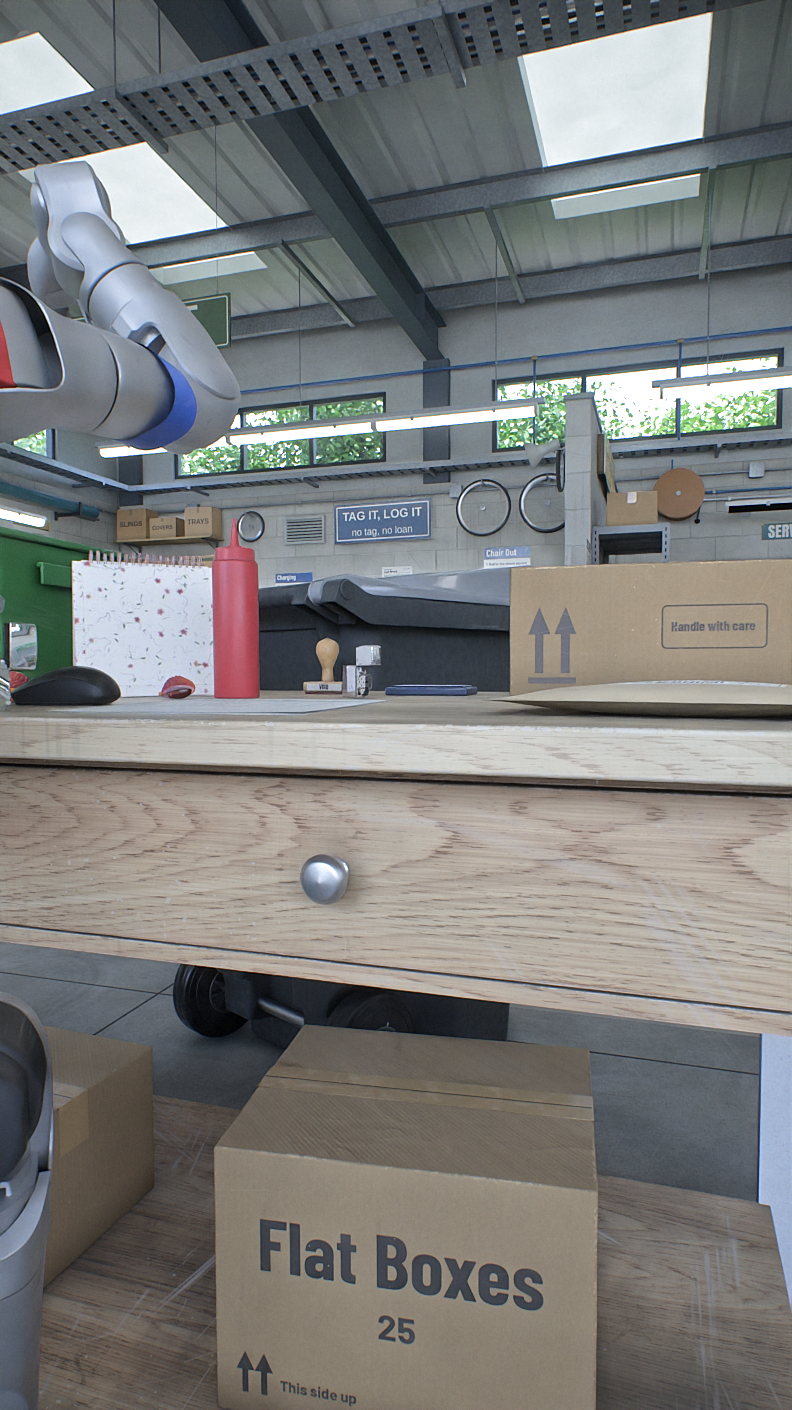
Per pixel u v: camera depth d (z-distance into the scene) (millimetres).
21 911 670
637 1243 1027
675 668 829
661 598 829
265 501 7995
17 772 664
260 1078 1850
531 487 7193
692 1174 1495
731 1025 510
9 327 466
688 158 5144
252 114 3691
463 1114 842
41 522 6833
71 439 7923
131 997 2311
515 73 4517
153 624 1048
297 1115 841
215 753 542
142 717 578
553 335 7174
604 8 3104
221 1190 787
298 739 524
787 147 4974
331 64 3388
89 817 645
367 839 575
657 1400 806
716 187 5625
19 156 3988
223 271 6796
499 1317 739
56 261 635
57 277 656
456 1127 818
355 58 3355
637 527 4583
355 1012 1645
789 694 518
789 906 495
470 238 6282
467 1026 1862
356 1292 765
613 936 527
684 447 6618
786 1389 818
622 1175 1492
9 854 670
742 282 6701
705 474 6752
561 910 536
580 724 493
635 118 5082
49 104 3679
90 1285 959
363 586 1523
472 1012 1871
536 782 539
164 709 672
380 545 7662
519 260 6580
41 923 664
